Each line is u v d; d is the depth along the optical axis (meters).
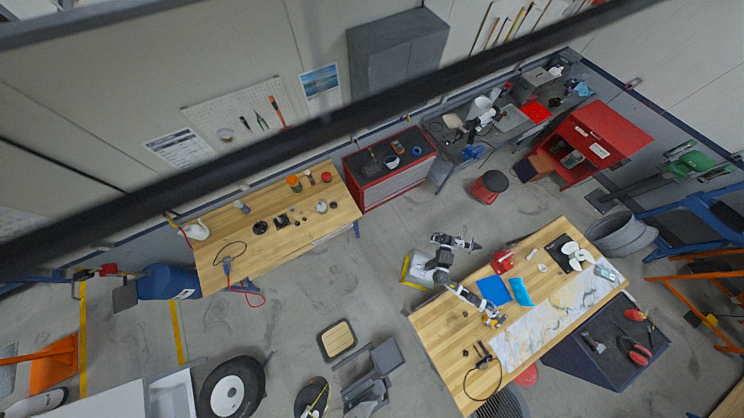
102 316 2.580
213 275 1.912
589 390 2.283
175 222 1.792
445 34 1.390
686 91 2.268
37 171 1.167
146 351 2.435
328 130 0.517
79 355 2.420
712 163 2.162
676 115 2.394
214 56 1.141
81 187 1.343
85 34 0.877
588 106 2.728
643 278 2.743
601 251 2.885
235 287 2.202
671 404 2.235
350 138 2.233
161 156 1.428
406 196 3.228
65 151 1.156
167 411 1.907
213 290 1.861
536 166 3.056
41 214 1.356
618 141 2.498
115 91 1.061
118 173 1.384
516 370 1.626
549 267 1.933
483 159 3.500
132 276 2.767
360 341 2.470
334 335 2.489
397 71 1.443
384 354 1.930
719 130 2.199
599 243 2.672
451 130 2.590
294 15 1.167
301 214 2.148
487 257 2.856
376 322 2.548
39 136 1.057
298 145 0.509
